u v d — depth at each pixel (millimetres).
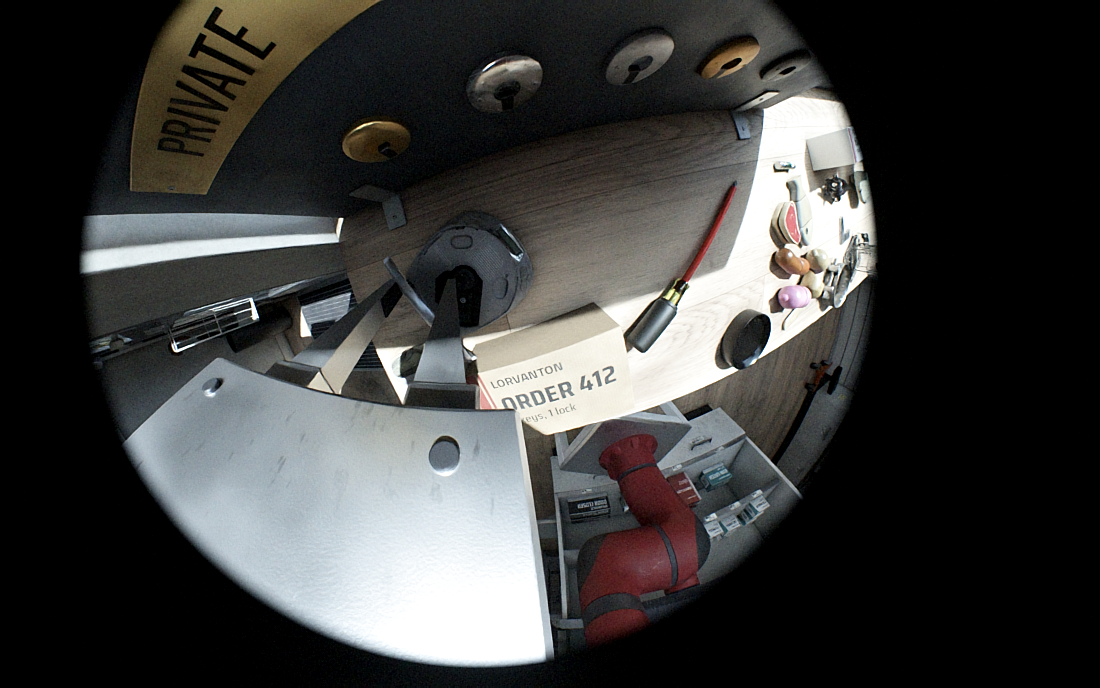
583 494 654
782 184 129
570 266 223
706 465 503
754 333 164
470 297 234
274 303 1305
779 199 136
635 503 273
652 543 141
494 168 220
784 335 156
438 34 59
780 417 609
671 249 194
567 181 207
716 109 138
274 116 64
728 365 192
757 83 72
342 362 77
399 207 245
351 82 69
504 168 218
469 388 59
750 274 168
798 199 115
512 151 213
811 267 116
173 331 418
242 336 868
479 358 219
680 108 144
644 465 341
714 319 191
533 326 239
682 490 455
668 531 148
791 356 568
